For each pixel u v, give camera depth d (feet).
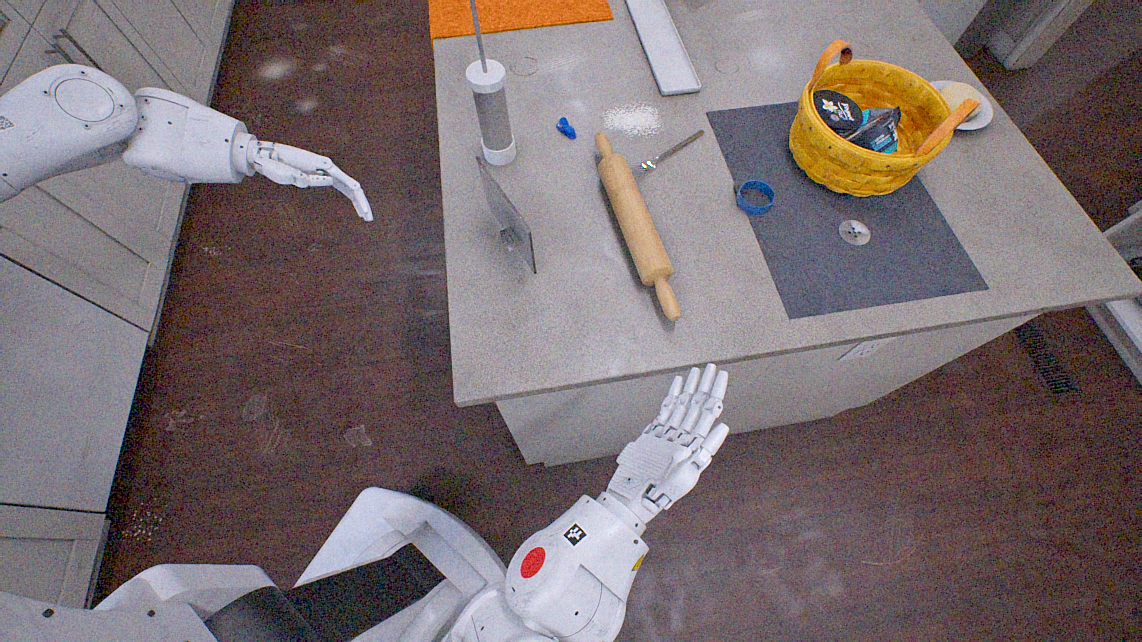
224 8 7.970
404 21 8.557
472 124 3.217
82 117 1.716
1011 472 5.192
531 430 3.639
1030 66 8.164
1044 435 5.376
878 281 2.700
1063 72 8.145
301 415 5.380
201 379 5.554
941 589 4.689
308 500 4.984
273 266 6.247
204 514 4.913
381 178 6.931
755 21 3.752
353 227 6.539
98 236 4.991
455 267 2.713
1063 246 2.826
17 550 3.839
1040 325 5.992
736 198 2.943
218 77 7.847
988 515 4.995
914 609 4.611
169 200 6.065
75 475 4.360
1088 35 8.604
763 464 5.199
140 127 1.861
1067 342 5.891
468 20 3.693
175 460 5.147
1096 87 7.985
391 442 5.258
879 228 2.866
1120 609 4.630
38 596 3.938
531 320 2.570
